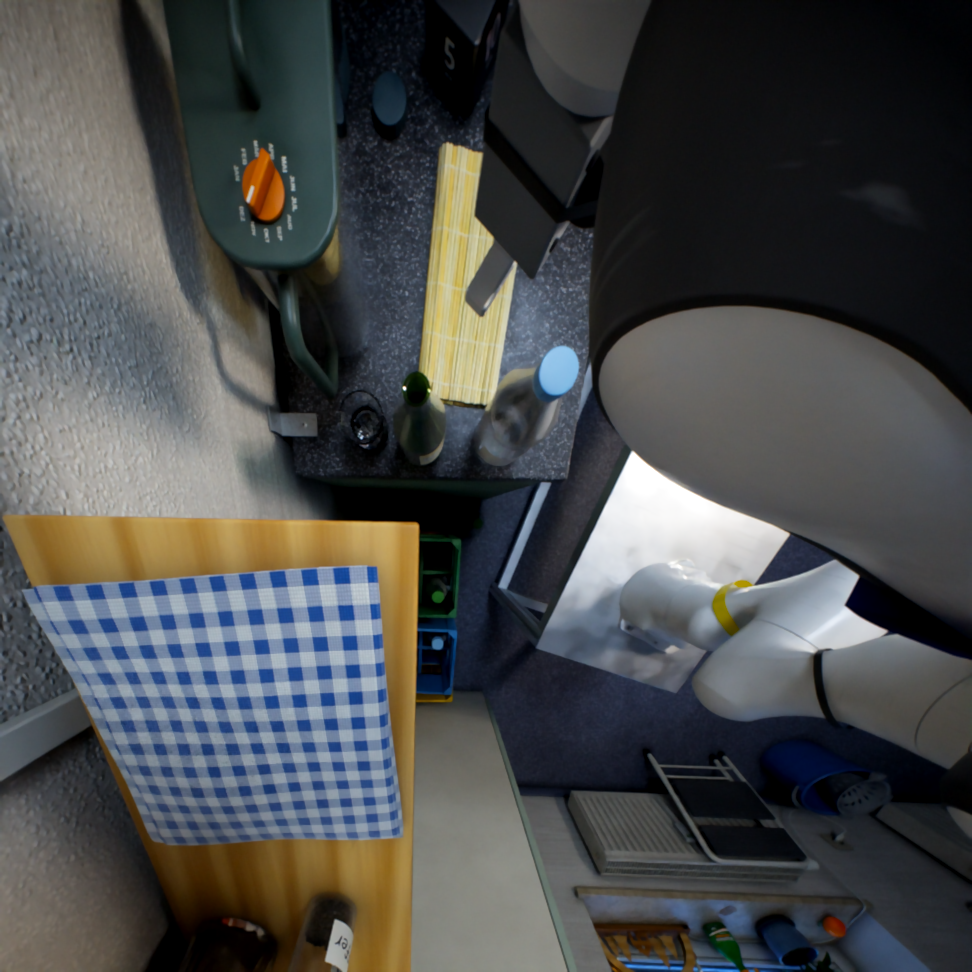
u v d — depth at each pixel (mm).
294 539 188
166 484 323
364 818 245
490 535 1445
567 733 1831
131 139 276
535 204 170
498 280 216
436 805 1047
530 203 171
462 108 421
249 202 278
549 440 556
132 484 286
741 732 1796
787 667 432
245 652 194
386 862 291
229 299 413
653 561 766
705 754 1858
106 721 218
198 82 264
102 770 267
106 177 256
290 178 283
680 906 1413
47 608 186
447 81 406
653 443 78
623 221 58
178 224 328
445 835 949
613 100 127
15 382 204
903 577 87
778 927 1378
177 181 325
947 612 92
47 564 198
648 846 1499
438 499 1396
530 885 824
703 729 1796
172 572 197
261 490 505
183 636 192
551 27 105
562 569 1492
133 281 281
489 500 1392
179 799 236
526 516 1294
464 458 570
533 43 123
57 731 221
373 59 408
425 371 516
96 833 263
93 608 187
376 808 242
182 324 337
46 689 225
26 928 218
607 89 113
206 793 231
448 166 432
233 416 429
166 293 316
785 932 1355
